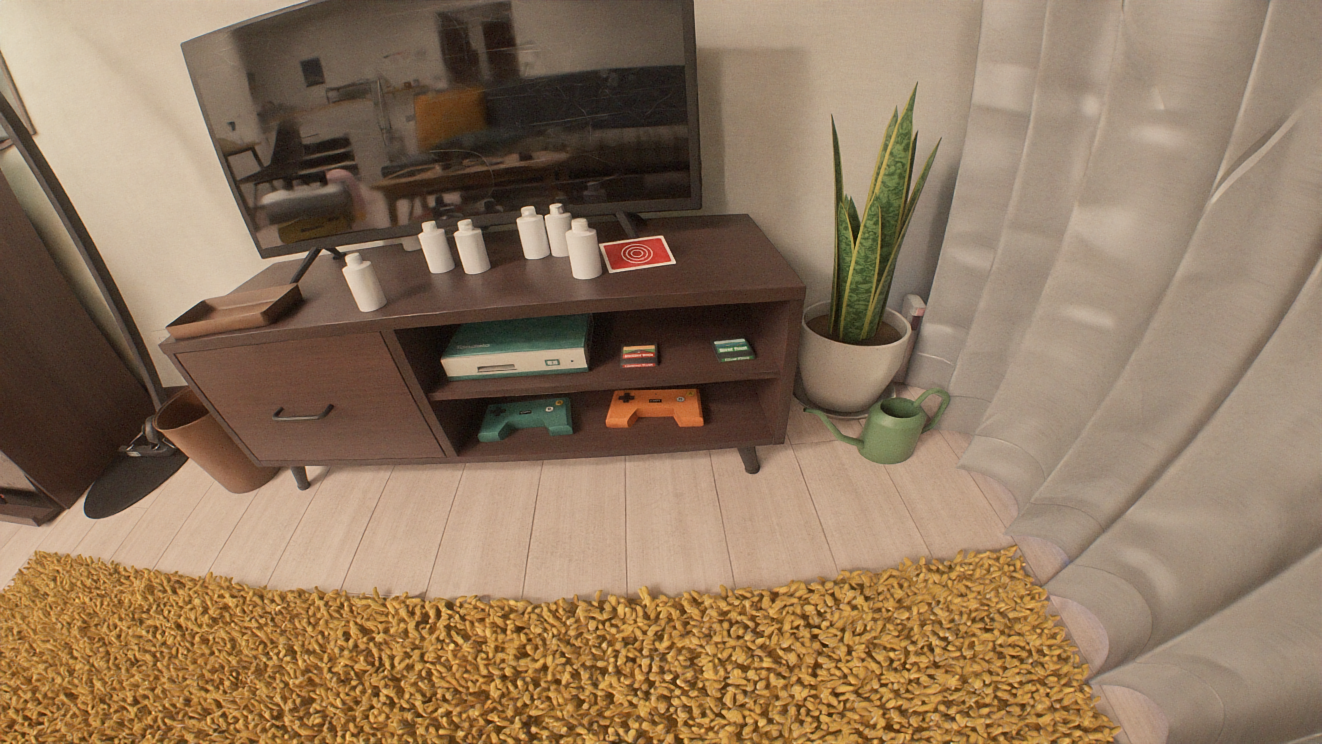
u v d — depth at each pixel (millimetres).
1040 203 583
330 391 641
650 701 489
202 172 726
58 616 477
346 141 589
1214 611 305
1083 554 493
